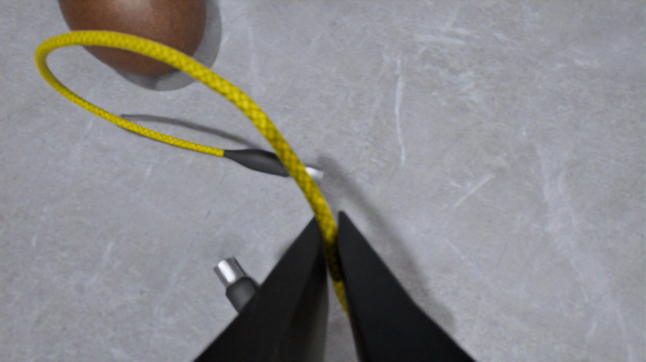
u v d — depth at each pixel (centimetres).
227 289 19.7
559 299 21.0
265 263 21.0
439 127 23.0
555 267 21.4
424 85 23.5
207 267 20.9
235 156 21.5
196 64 10.4
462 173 22.4
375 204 21.9
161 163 22.0
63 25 23.7
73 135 22.2
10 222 21.1
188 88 23.1
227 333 7.6
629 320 20.9
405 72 23.7
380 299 8.0
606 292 21.2
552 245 21.6
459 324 20.6
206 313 20.3
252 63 23.5
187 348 19.9
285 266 9.3
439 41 24.2
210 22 24.1
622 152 23.0
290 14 24.4
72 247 20.9
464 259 21.3
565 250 21.6
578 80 23.9
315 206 10.1
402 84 23.5
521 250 21.5
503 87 23.7
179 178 21.9
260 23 24.2
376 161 22.4
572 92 23.7
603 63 24.2
